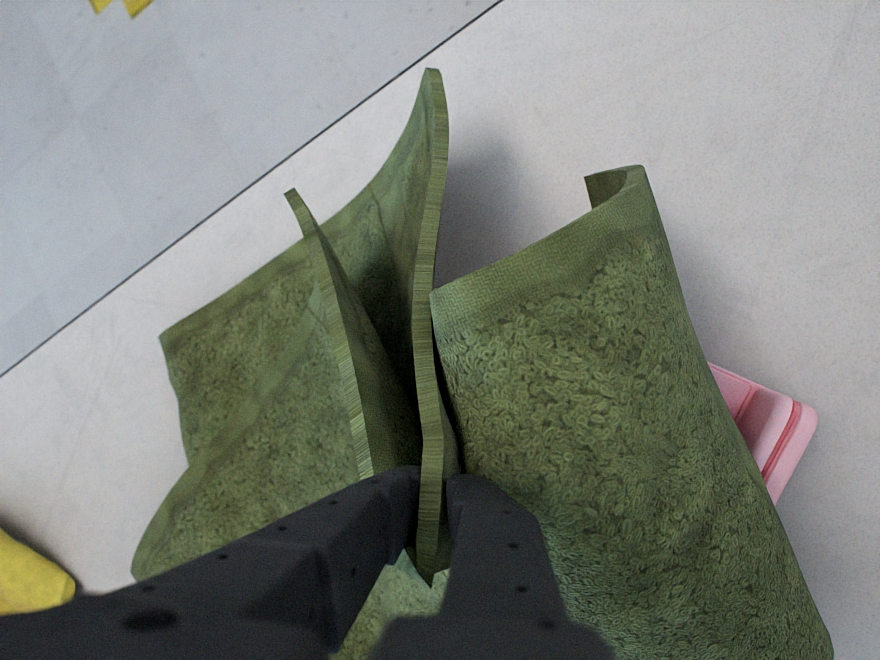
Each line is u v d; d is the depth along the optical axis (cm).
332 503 9.2
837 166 17.8
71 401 26.7
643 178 11.7
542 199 20.4
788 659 12.8
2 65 137.5
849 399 17.7
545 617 6.0
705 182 18.9
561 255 10.3
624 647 12.2
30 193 134.8
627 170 13.9
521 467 10.6
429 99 16.7
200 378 23.1
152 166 124.5
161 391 25.2
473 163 21.1
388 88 22.1
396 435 12.8
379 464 11.6
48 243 133.2
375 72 109.5
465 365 10.8
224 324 23.2
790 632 12.8
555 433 10.5
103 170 128.4
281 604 6.9
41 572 26.1
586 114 20.0
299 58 114.1
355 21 110.6
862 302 17.6
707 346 18.9
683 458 11.5
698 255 19.0
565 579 11.5
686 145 19.0
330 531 8.1
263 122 116.5
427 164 16.7
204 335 23.3
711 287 18.9
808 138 18.0
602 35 19.8
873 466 17.5
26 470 27.5
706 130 18.9
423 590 16.6
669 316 11.1
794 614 12.8
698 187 18.9
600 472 10.8
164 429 25.1
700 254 18.9
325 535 8.0
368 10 109.8
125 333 25.7
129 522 25.7
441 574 15.1
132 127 126.0
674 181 19.2
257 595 6.5
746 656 12.5
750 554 12.3
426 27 106.5
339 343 13.6
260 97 116.7
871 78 17.5
